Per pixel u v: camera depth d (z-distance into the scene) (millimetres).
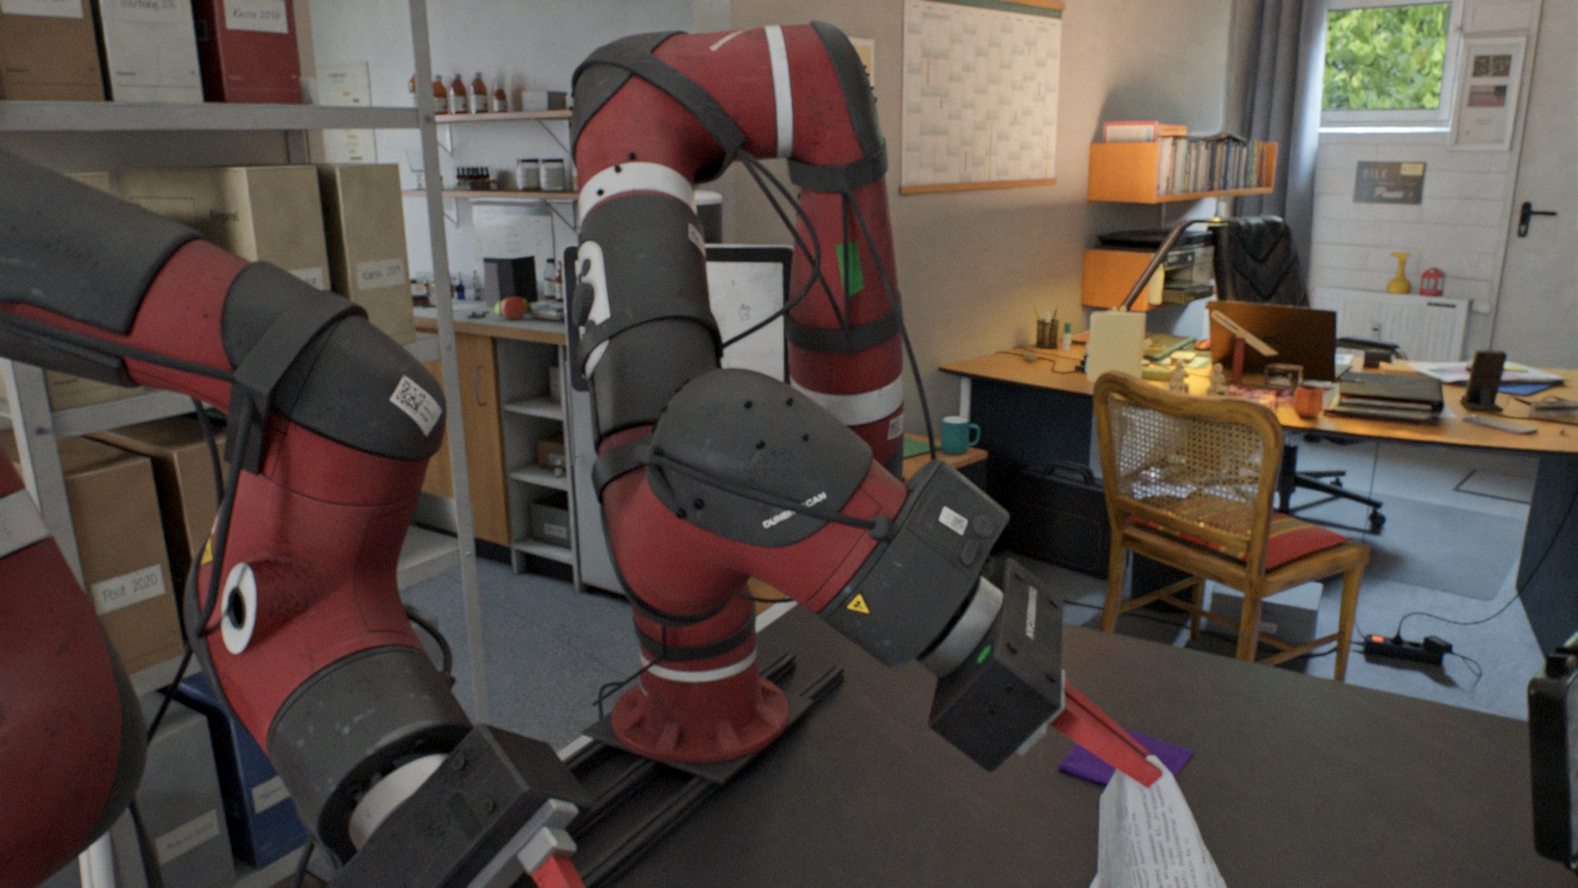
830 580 535
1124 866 576
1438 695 2898
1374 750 1238
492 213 4259
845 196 866
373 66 4458
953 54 3365
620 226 752
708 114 818
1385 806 1133
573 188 3998
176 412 1354
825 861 1060
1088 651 1493
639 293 726
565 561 3636
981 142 3548
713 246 1100
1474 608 3435
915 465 2968
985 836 1096
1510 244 4933
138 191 1542
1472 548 3943
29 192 435
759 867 1052
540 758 469
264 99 1395
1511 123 4799
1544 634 3110
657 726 1224
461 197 4055
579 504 3533
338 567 498
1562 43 4637
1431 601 3493
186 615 519
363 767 454
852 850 1077
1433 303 5079
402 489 500
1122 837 581
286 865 1580
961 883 1026
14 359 450
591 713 2864
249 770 1511
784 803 1155
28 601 607
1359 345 4334
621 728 1237
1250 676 1416
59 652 610
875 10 3090
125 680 652
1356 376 3057
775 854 1072
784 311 807
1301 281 4408
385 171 1564
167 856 1423
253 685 484
